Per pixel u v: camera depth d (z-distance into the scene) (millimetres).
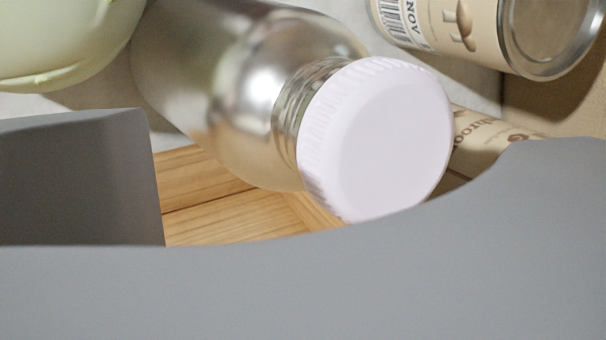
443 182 353
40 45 219
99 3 222
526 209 51
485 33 290
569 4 300
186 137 337
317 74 192
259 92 200
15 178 83
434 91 180
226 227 332
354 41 216
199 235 326
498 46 288
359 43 219
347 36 214
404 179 185
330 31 210
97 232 100
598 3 311
